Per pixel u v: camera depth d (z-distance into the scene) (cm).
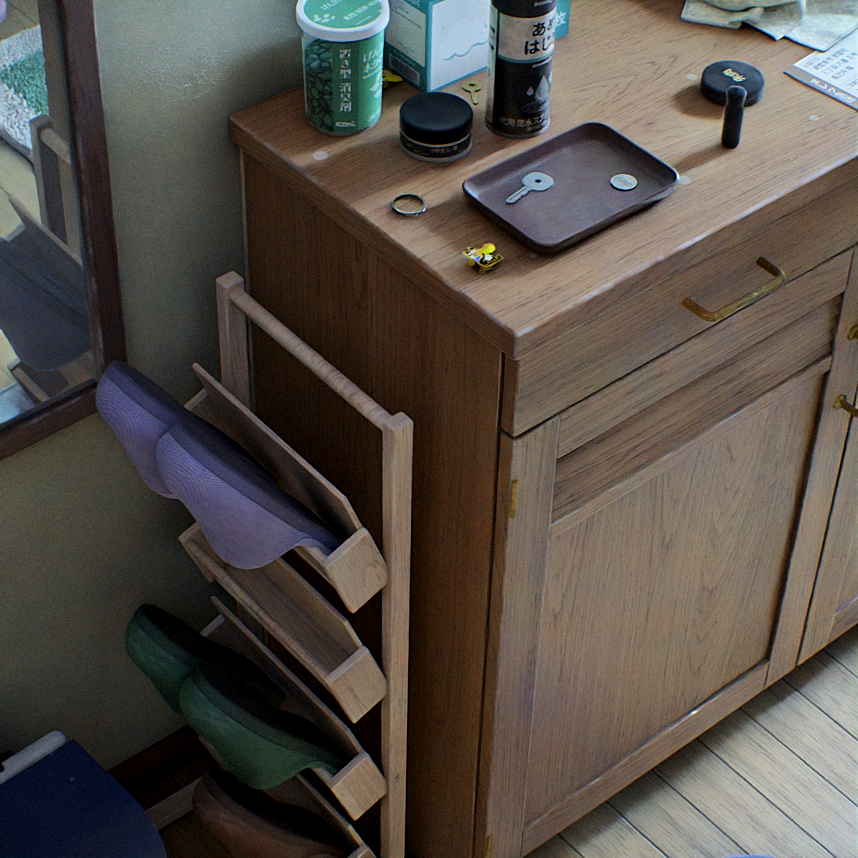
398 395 190.2
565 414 181.4
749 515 218.0
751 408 203.6
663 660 224.0
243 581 216.0
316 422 205.8
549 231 177.0
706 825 239.4
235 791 211.7
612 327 178.5
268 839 210.6
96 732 230.1
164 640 202.7
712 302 187.2
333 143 186.8
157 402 180.4
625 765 231.3
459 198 181.1
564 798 226.7
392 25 191.7
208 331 205.2
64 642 217.4
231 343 198.4
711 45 200.4
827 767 245.9
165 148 187.3
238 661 219.3
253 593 214.8
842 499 229.9
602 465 191.0
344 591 190.0
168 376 205.0
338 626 198.9
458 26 189.9
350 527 189.7
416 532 199.3
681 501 206.1
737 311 191.8
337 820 220.3
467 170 184.2
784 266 192.3
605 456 191.2
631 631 214.9
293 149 186.0
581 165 184.1
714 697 237.6
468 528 190.8
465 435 183.8
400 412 181.5
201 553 209.7
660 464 197.6
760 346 198.6
